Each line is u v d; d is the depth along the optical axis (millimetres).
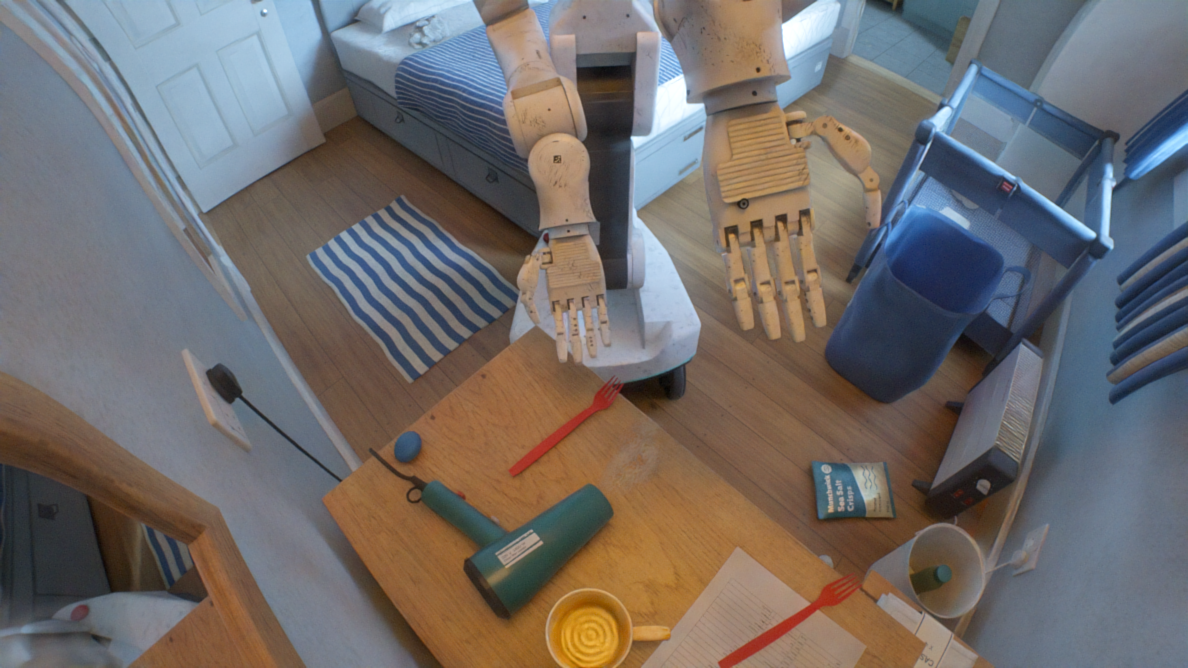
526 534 545
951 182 1384
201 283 1023
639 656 524
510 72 677
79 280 327
